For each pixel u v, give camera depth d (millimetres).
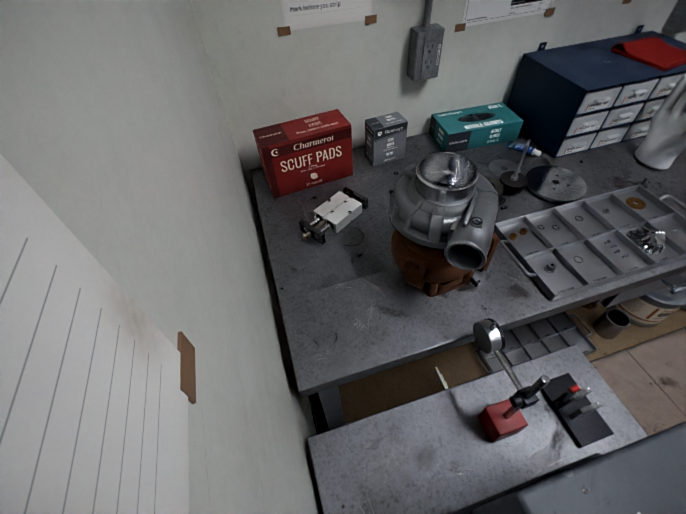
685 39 1201
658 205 871
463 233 549
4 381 69
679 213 831
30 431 72
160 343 145
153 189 192
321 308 723
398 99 1037
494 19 949
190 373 169
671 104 913
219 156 541
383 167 1028
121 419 104
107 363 104
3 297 74
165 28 364
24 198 88
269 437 340
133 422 110
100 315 107
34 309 81
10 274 77
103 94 158
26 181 93
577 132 973
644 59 961
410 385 1307
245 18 779
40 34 119
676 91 893
